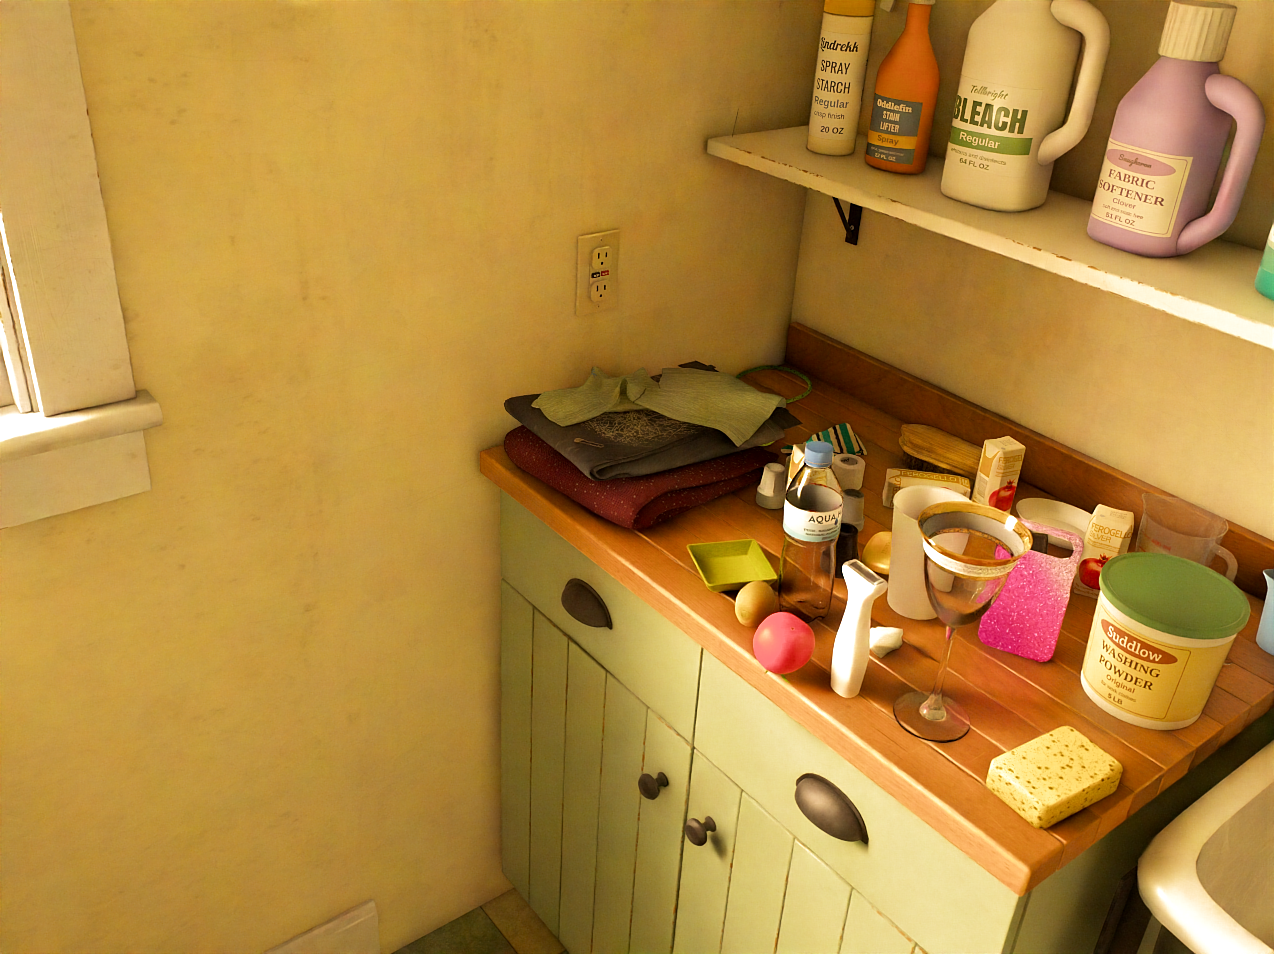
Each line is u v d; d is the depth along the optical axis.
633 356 1.727
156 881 1.588
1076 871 1.112
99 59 1.125
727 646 1.256
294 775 1.662
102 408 1.244
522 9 1.379
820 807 1.206
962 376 1.664
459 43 1.348
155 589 1.401
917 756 1.110
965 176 1.373
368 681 1.673
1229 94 1.152
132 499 1.335
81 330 1.203
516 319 1.565
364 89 1.301
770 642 1.167
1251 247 1.299
